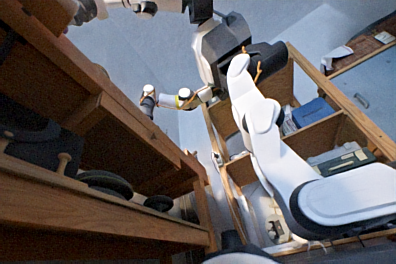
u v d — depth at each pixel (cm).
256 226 112.9
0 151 28.1
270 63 69.6
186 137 233.9
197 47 82.8
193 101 107.0
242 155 118.0
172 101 107.8
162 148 73.8
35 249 48.7
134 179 88.0
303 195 37.7
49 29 38.8
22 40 42.5
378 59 103.9
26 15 37.1
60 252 53.8
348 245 108.6
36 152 37.5
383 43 106.0
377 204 31.4
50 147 41.9
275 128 47.8
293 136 103.8
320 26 184.0
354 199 33.1
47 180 29.5
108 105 51.4
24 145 36.4
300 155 125.0
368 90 100.4
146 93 107.6
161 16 179.3
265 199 146.6
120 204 42.4
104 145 64.2
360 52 111.5
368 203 32.0
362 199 32.6
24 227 45.0
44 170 30.9
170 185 121.8
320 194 35.7
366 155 83.6
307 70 113.8
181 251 94.0
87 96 57.6
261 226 140.3
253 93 62.5
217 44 76.8
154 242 89.6
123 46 178.0
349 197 33.5
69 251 56.1
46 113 60.4
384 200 31.3
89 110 50.9
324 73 129.5
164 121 212.6
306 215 36.1
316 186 36.8
